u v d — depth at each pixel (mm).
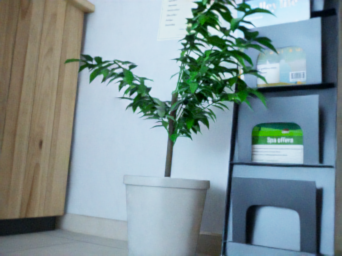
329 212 1085
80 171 1747
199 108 1076
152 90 1609
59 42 1707
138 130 1614
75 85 1792
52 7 1674
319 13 1226
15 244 1328
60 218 1752
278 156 1177
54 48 1681
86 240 1499
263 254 1146
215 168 1407
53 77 1673
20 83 1524
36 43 1595
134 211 1129
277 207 1161
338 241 1162
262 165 1218
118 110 1687
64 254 1216
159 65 1610
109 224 1604
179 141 1503
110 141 1683
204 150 1441
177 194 1096
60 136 1707
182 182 1094
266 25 1242
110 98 1722
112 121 1695
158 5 1663
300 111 1120
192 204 1121
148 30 1670
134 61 1684
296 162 1144
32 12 1580
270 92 1269
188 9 1573
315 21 1161
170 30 1603
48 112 1646
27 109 1551
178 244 1100
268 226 1160
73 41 1785
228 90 1429
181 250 1106
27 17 1558
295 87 1202
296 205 1063
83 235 1616
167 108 1283
